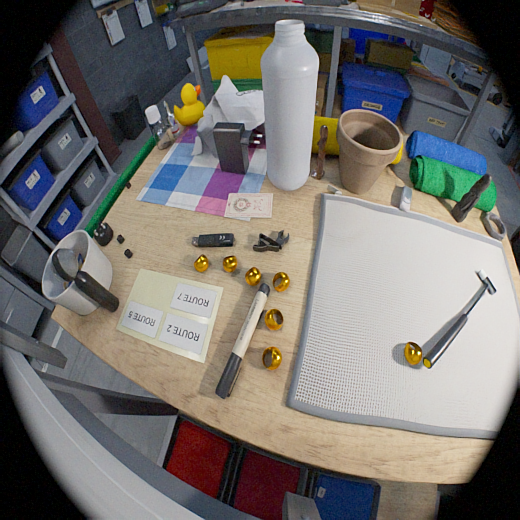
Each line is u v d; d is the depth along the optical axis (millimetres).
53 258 197
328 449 200
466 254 288
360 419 208
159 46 2359
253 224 358
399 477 173
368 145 362
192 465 608
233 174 424
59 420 144
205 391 240
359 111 335
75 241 308
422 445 184
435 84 1319
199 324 280
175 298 302
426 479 165
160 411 615
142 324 285
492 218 315
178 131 515
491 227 296
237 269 319
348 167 335
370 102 1380
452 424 184
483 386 195
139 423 875
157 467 246
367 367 235
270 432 215
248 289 301
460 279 271
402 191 367
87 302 281
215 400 235
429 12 978
